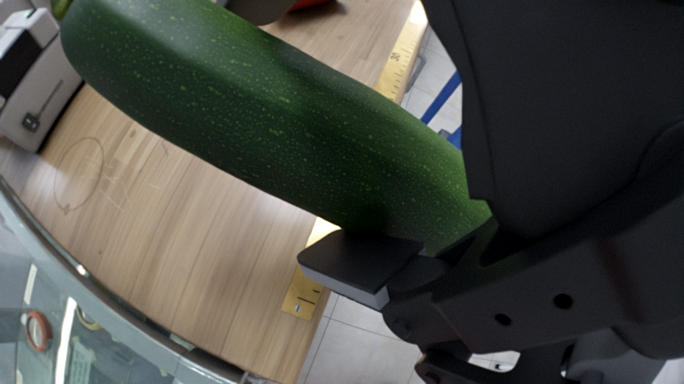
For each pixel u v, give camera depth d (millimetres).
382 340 1055
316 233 207
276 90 51
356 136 62
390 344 1055
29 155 159
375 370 1011
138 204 184
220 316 176
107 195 178
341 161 63
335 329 1035
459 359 52
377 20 296
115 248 169
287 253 199
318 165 62
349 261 74
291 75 53
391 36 290
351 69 261
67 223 160
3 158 143
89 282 152
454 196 80
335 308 1061
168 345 150
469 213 85
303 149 59
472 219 87
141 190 187
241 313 180
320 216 78
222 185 203
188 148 53
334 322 1043
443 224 83
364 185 68
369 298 62
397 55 280
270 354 175
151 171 193
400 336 55
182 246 184
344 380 977
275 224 203
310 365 973
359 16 293
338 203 71
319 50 261
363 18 293
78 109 189
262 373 170
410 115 79
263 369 171
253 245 196
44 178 161
